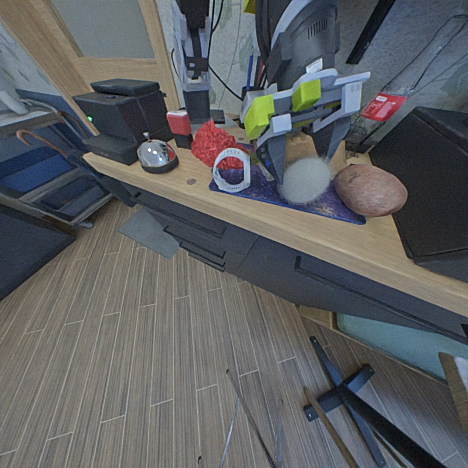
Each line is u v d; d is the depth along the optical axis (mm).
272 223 176
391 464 580
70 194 1282
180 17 204
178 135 266
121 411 659
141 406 671
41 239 982
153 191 260
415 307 220
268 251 304
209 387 715
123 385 712
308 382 730
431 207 145
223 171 236
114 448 596
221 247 460
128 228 1309
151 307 931
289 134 320
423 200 155
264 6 106
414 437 622
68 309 911
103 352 788
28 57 606
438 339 504
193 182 220
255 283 842
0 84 827
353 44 246
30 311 898
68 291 977
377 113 201
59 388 698
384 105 192
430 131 178
